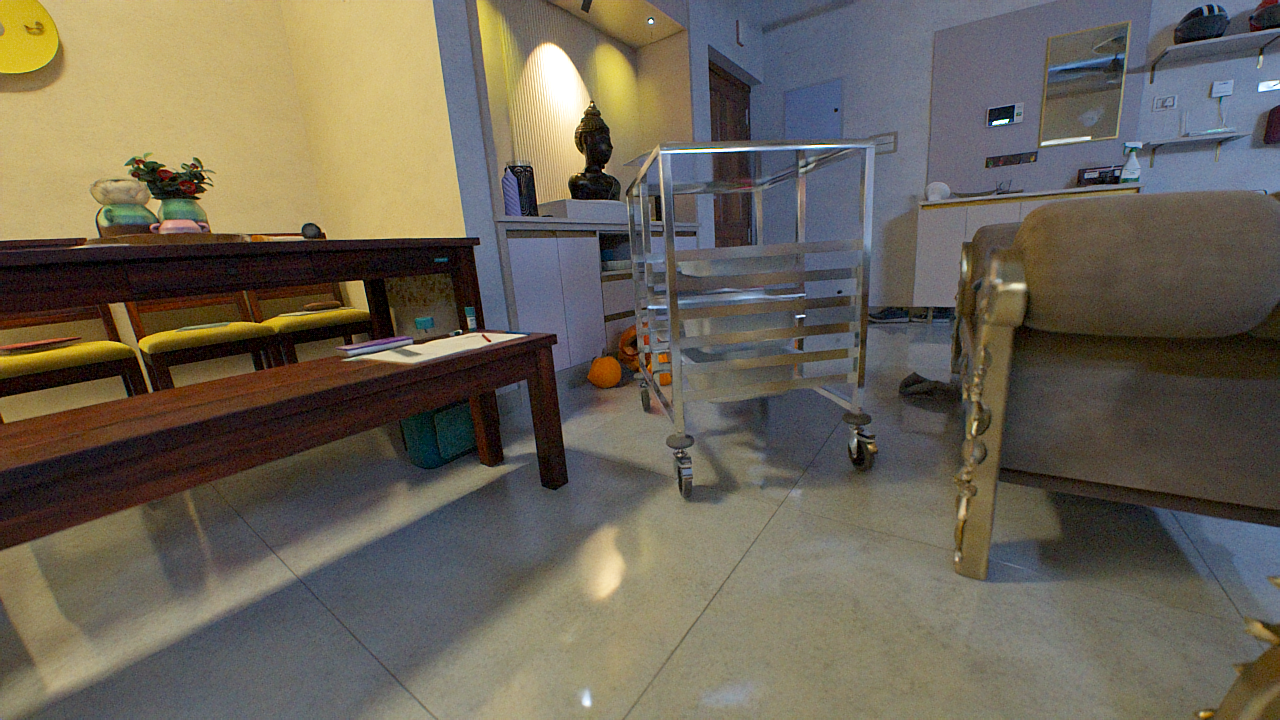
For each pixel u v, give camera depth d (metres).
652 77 3.088
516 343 1.119
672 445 1.182
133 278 0.982
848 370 2.302
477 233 1.802
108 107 1.791
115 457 0.585
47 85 1.646
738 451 1.462
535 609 0.848
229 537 1.150
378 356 1.041
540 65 2.448
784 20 3.728
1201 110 2.527
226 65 2.086
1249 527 0.900
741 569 0.918
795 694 0.647
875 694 0.637
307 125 2.347
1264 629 0.466
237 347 1.820
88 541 1.163
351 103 2.034
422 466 1.493
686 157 1.185
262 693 0.697
